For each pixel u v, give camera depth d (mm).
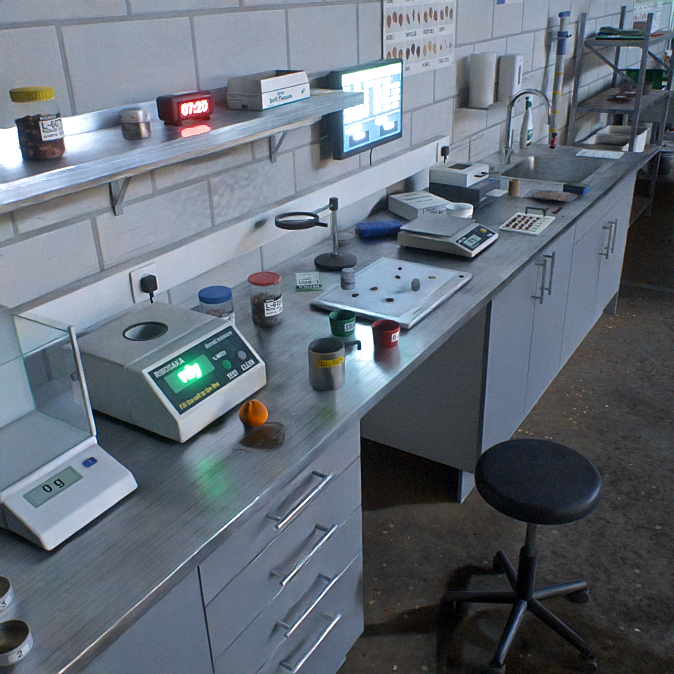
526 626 2169
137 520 1267
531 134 3876
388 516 2630
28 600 1108
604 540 2487
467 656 2079
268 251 2355
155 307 1727
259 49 2108
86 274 1759
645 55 4405
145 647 1198
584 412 3215
